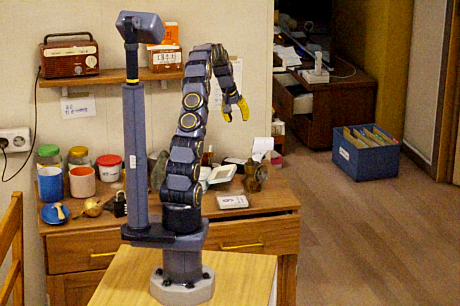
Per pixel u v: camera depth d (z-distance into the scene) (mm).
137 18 2000
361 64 5463
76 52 2761
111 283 2325
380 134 5130
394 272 4011
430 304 3764
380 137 4993
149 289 2298
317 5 5365
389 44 5079
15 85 2832
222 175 2867
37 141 2917
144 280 2340
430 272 4013
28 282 3093
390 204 4667
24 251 3047
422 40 4960
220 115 3042
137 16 2028
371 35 5271
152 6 2847
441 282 3932
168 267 2225
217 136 3068
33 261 3069
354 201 4698
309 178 4971
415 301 3785
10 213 2566
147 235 2161
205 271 2295
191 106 2198
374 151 4885
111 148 2989
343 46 5735
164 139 3024
